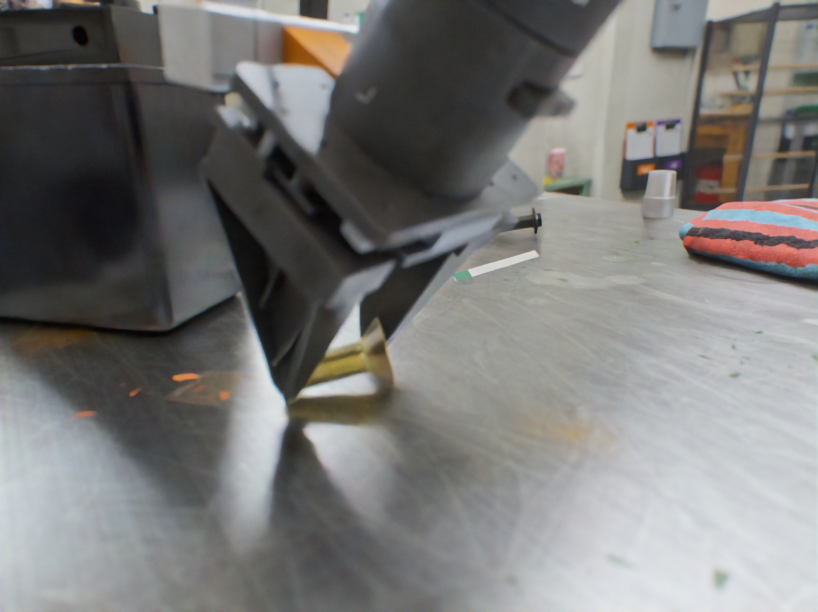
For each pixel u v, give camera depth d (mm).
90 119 282
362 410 237
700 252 442
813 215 411
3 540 172
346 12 4407
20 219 316
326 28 218
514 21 156
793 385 250
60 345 312
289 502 183
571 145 2975
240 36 191
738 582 151
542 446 209
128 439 222
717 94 2832
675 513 175
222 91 195
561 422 225
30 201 310
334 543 166
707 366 269
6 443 222
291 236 175
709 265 428
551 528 170
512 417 229
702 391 246
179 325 329
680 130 3125
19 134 297
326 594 149
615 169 2901
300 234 172
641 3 2689
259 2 4497
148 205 295
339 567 157
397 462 202
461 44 149
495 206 200
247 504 183
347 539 167
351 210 156
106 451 214
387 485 190
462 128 164
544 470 196
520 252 480
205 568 159
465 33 147
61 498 190
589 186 2918
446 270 247
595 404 237
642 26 2736
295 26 207
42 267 324
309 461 204
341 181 159
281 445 214
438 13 148
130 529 174
